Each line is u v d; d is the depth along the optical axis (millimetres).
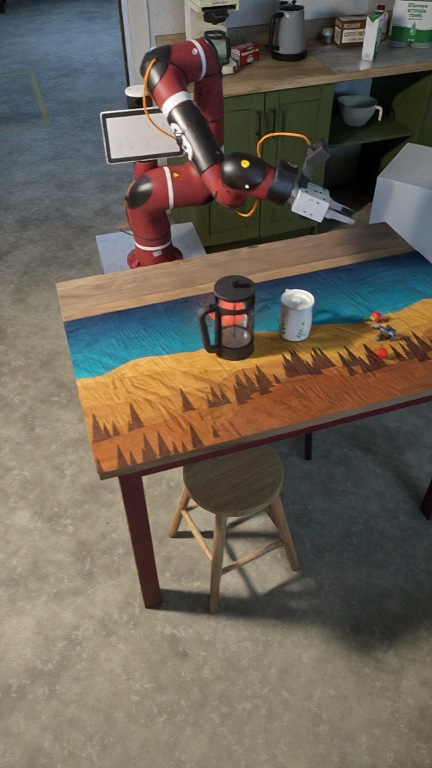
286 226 3338
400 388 1514
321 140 1447
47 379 2663
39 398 2578
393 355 1604
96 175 4122
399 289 1819
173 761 1595
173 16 2995
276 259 1951
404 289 1819
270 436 1445
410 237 3083
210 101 1767
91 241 3500
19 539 2083
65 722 1666
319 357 1603
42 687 1733
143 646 1813
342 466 2290
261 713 1675
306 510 2151
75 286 1859
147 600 1863
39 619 1878
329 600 1908
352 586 1940
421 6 2970
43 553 2043
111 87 5397
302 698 1701
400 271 1888
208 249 3364
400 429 2420
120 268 2224
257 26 3131
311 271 1899
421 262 1923
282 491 2211
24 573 1991
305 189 1497
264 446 1787
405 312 1737
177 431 1421
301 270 1903
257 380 1542
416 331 1675
